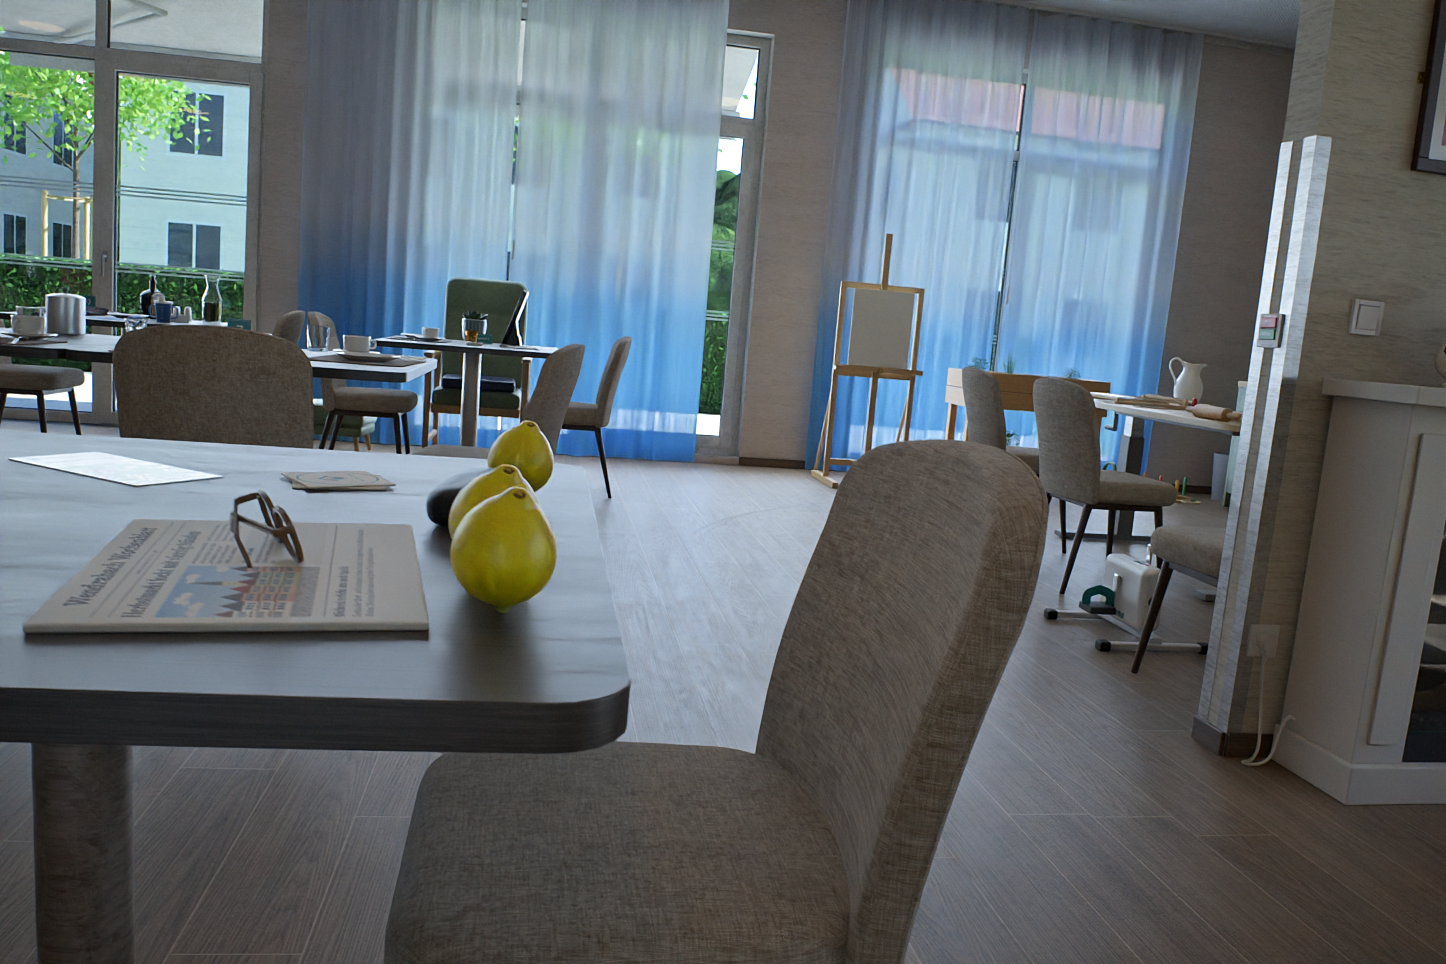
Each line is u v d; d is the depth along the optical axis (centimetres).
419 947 82.1
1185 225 776.2
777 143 720.3
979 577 84.6
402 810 200.6
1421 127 245.1
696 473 690.1
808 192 728.6
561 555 88.7
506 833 98.5
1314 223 246.1
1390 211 249.0
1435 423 229.7
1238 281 789.6
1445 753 244.6
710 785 112.4
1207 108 765.4
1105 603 369.9
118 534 80.5
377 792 207.1
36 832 92.8
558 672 59.8
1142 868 201.6
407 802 204.1
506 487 77.4
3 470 105.1
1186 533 309.8
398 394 549.9
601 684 58.4
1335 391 246.8
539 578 68.4
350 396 538.9
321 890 171.0
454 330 655.5
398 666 58.5
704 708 268.2
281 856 180.2
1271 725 265.0
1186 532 311.3
